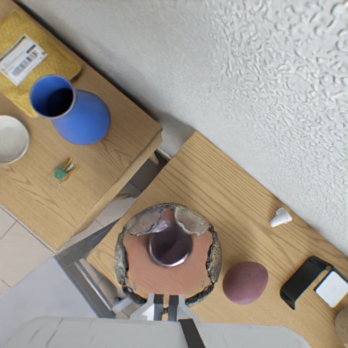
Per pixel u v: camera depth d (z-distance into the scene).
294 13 0.105
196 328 0.149
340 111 0.134
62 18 0.396
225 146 0.354
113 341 0.137
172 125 0.498
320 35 0.105
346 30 0.096
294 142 0.199
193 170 0.382
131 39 0.261
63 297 0.465
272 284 0.376
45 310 0.462
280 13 0.110
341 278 0.319
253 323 0.371
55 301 0.464
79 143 0.424
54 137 0.496
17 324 0.459
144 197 0.377
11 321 0.459
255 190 0.384
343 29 0.096
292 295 0.371
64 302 0.464
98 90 0.505
